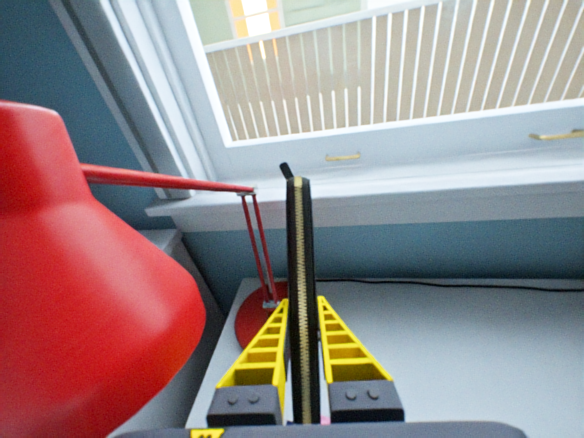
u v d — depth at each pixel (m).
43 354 0.084
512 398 0.342
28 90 0.431
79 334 0.091
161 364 0.107
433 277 0.558
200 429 0.091
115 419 0.092
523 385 0.351
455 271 0.537
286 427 0.089
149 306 0.112
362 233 0.512
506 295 0.461
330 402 0.099
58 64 0.397
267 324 0.153
